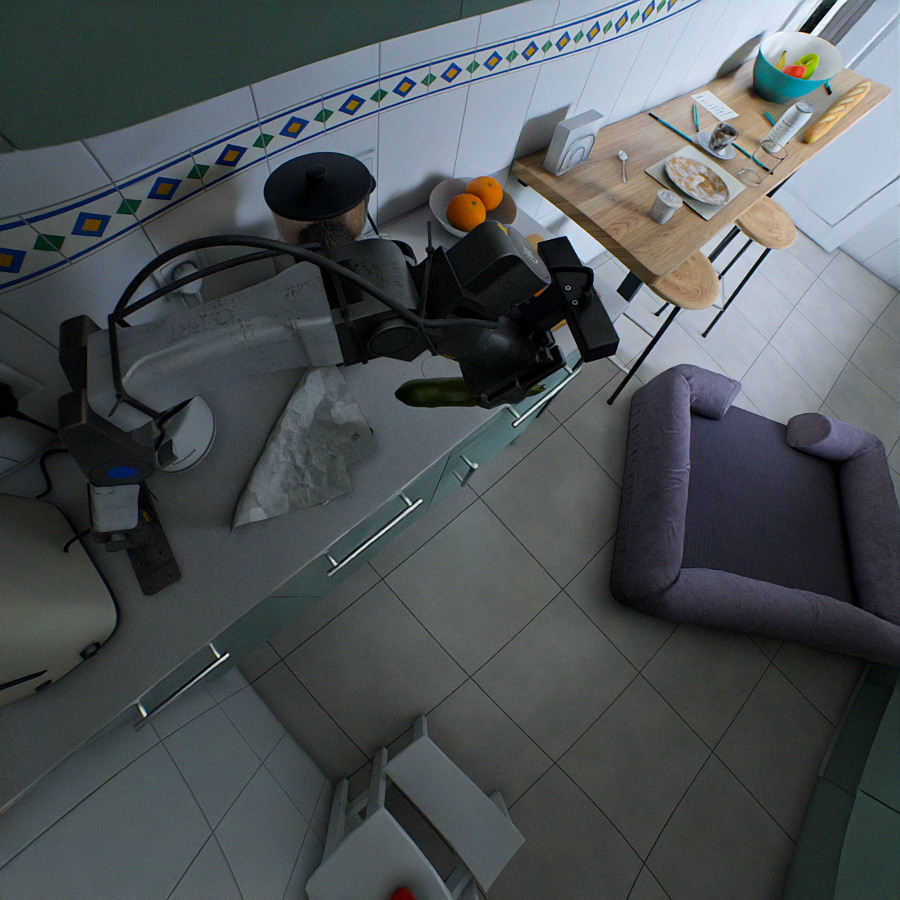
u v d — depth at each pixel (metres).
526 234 0.899
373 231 0.848
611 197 0.960
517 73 0.718
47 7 0.133
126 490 0.397
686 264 1.299
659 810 1.279
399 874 0.775
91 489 0.390
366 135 0.633
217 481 0.646
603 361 1.891
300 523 0.642
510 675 1.407
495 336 0.385
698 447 1.665
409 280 0.303
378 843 0.789
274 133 0.517
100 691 0.514
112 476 0.313
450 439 0.717
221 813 0.731
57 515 0.559
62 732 0.495
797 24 1.466
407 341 0.312
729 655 1.499
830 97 1.341
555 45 0.715
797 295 2.283
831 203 2.329
